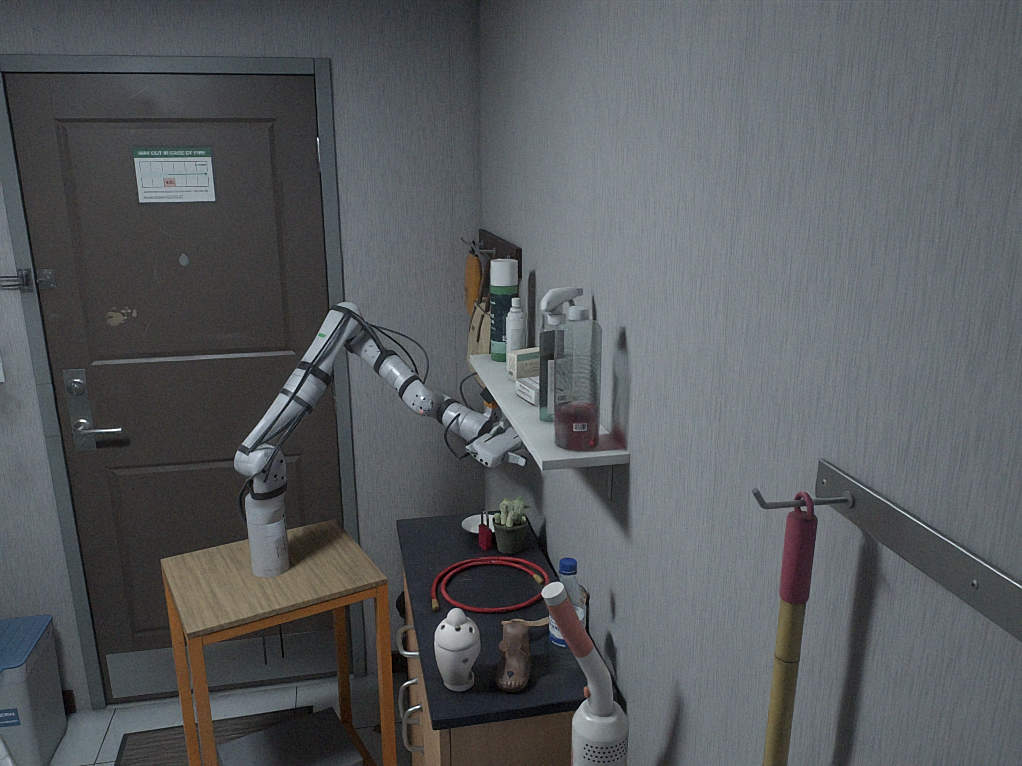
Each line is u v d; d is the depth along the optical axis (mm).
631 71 1223
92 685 2707
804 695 849
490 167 2356
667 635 1219
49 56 2192
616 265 1343
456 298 2609
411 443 2712
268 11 2278
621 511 1394
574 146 1533
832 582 787
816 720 829
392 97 2406
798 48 788
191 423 2549
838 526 772
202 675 1799
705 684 1094
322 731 2265
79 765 2484
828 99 746
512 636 1449
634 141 1229
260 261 2459
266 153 2380
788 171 819
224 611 1841
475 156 2500
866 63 690
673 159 1093
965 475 607
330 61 2345
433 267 2567
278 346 2539
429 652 1537
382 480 2727
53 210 2307
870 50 684
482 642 1568
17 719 2352
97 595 2638
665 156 1119
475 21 2395
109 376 2461
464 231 2556
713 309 1003
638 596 1335
